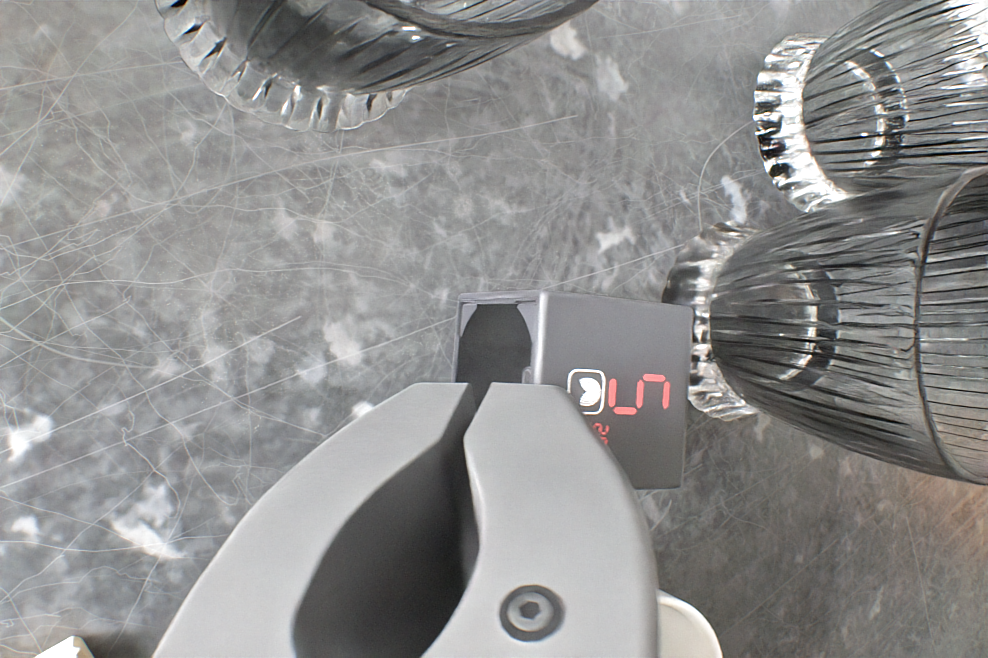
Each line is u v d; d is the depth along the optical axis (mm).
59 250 169
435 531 134
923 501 339
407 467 122
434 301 216
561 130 238
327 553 104
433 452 128
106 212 174
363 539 114
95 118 173
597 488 112
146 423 179
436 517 133
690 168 266
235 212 189
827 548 304
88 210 172
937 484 345
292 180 196
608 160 248
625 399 187
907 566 334
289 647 90
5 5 162
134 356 177
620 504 108
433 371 216
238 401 189
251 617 94
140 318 178
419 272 214
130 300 177
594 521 104
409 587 130
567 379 178
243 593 98
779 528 289
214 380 186
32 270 166
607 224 248
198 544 184
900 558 331
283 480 120
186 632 93
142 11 177
